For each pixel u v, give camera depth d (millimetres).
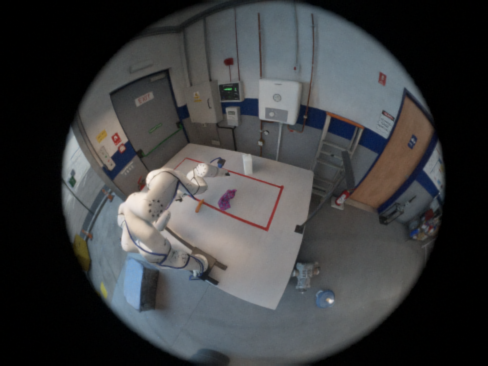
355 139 949
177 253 391
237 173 1144
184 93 1268
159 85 986
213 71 1042
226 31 532
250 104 1296
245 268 629
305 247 1367
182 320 642
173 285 997
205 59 902
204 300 928
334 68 583
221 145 2069
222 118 1592
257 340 536
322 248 1324
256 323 738
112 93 390
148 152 1342
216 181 1089
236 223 831
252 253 692
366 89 548
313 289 979
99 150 499
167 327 457
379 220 1393
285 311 832
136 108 866
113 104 506
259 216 861
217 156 1332
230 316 805
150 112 1104
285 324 695
